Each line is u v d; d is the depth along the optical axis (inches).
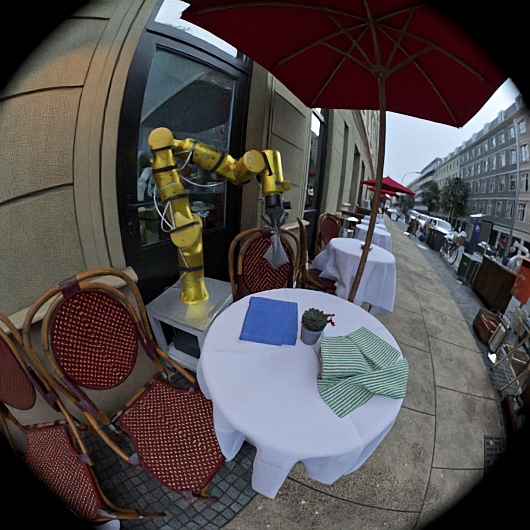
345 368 13.84
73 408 15.51
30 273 11.43
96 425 9.83
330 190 106.75
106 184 19.18
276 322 21.85
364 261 34.97
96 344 14.37
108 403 23.20
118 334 17.31
